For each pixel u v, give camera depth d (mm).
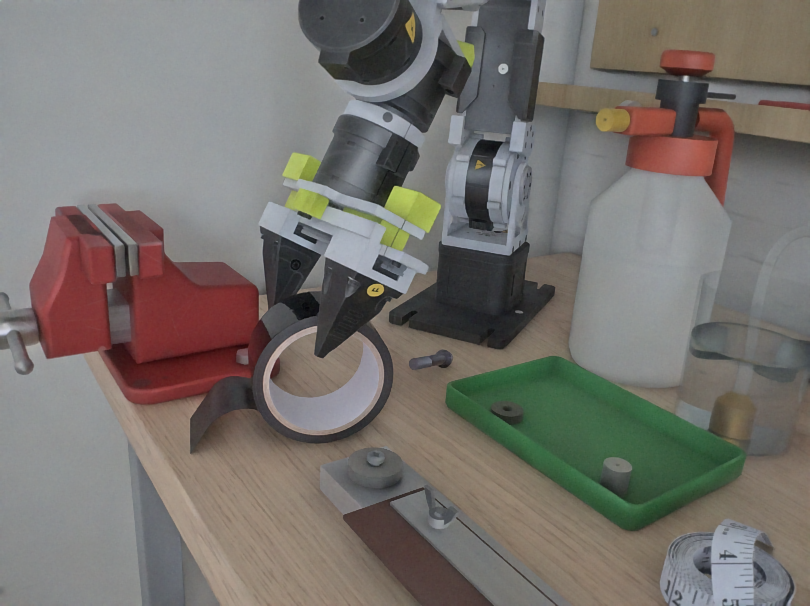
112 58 651
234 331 594
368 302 421
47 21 610
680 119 578
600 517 430
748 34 768
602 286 608
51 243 533
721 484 466
